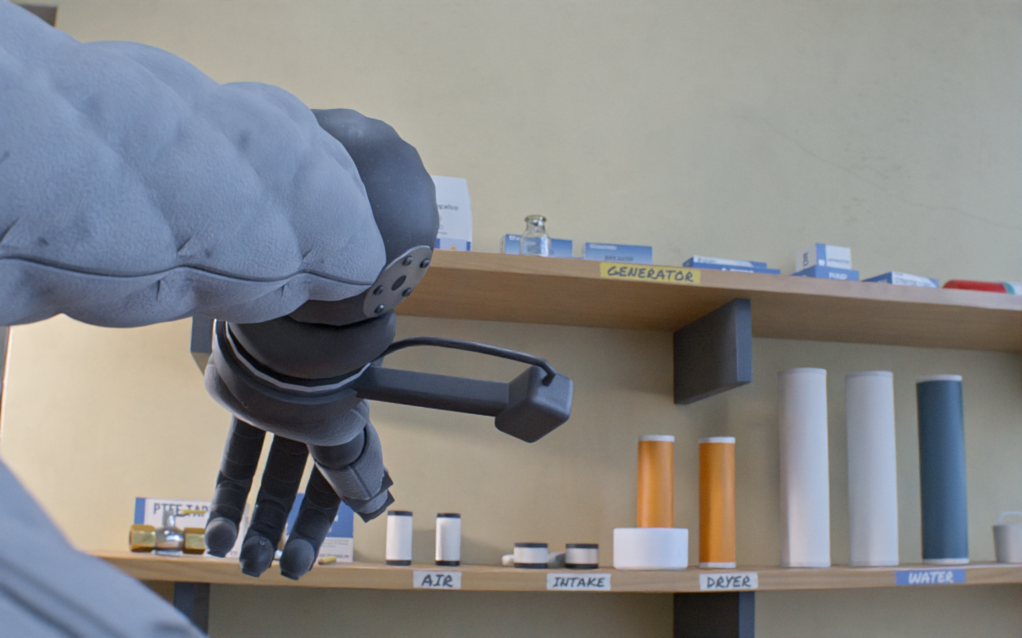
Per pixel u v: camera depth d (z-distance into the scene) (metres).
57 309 0.223
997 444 1.506
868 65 1.596
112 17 1.376
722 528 1.238
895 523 1.279
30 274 0.197
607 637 1.336
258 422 0.405
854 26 1.607
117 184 0.205
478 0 1.486
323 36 1.429
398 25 1.454
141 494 1.261
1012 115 1.637
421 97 1.438
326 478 0.457
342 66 1.425
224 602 1.254
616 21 1.522
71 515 1.238
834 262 1.421
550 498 1.359
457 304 1.295
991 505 1.483
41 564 0.067
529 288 1.206
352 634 1.276
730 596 1.178
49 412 1.258
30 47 0.190
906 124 1.588
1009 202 1.599
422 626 1.294
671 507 1.237
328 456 0.433
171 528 1.128
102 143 0.200
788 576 1.128
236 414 0.410
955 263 1.554
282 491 0.506
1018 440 1.514
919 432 1.347
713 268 1.272
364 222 0.302
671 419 1.413
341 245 0.293
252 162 0.251
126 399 1.280
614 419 1.398
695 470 1.405
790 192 1.520
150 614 0.071
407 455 1.335
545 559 1.169
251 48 1.405
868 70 1.594
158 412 1.285
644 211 1.468
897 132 1.581
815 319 1.334
